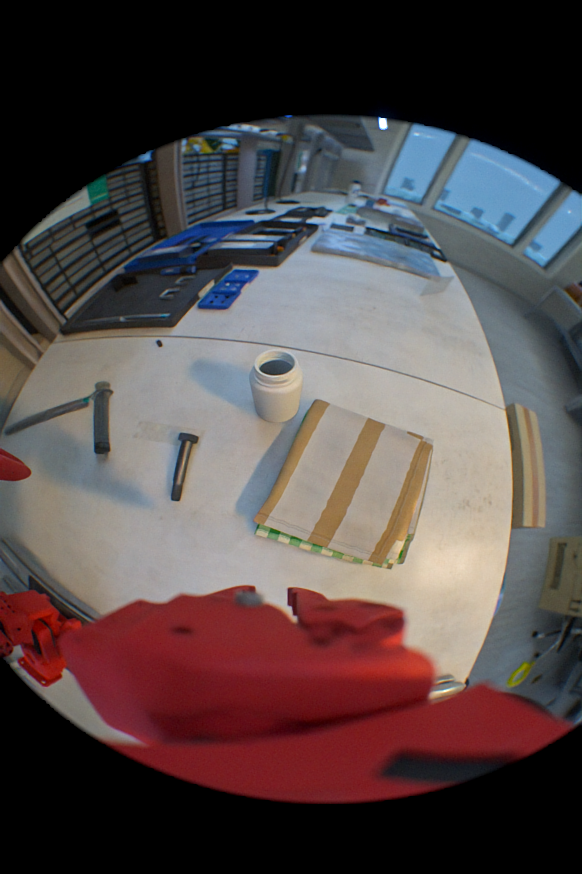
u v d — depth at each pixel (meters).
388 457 0.254
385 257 0.409
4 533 0.130
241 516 0.225
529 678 0.825
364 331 0.323
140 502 0.209
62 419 0.209
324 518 0.226
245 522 0.224
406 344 0.329
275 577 0.212
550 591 1.015
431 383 0.313
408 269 0.420
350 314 0.332
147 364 0.254
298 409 0.267
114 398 0.233
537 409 1.547
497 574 0.247
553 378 1.809
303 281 0.348
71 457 0.201
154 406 0.241
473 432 0.301
